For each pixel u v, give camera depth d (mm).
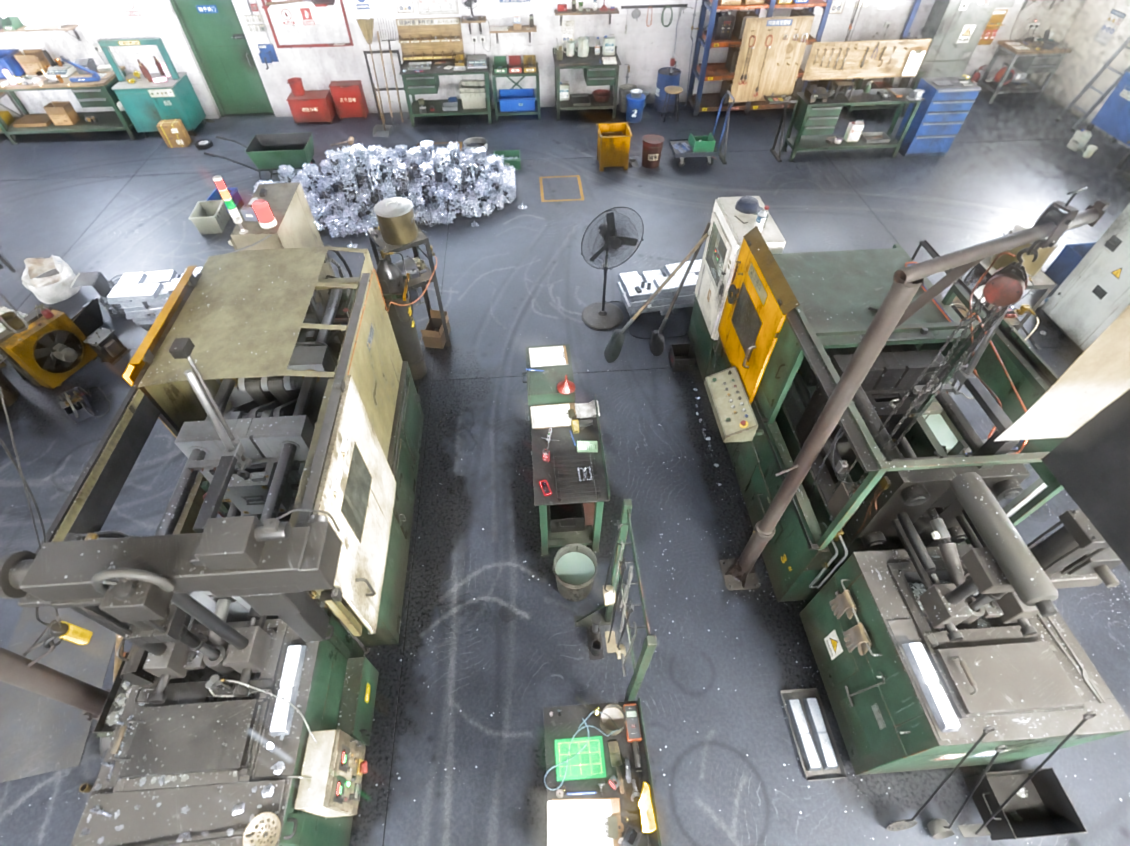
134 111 8768
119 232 7289
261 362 3054
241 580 1917
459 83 9131
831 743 3466
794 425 4103
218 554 1798
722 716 3570
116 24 8457
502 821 3228
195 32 8715
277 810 2348
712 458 4875
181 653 2656
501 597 4086
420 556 4301
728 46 8699
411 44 8888
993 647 2760
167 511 2796
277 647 2779
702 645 3855
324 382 3512
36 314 5306
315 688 2756
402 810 3265
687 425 5117
